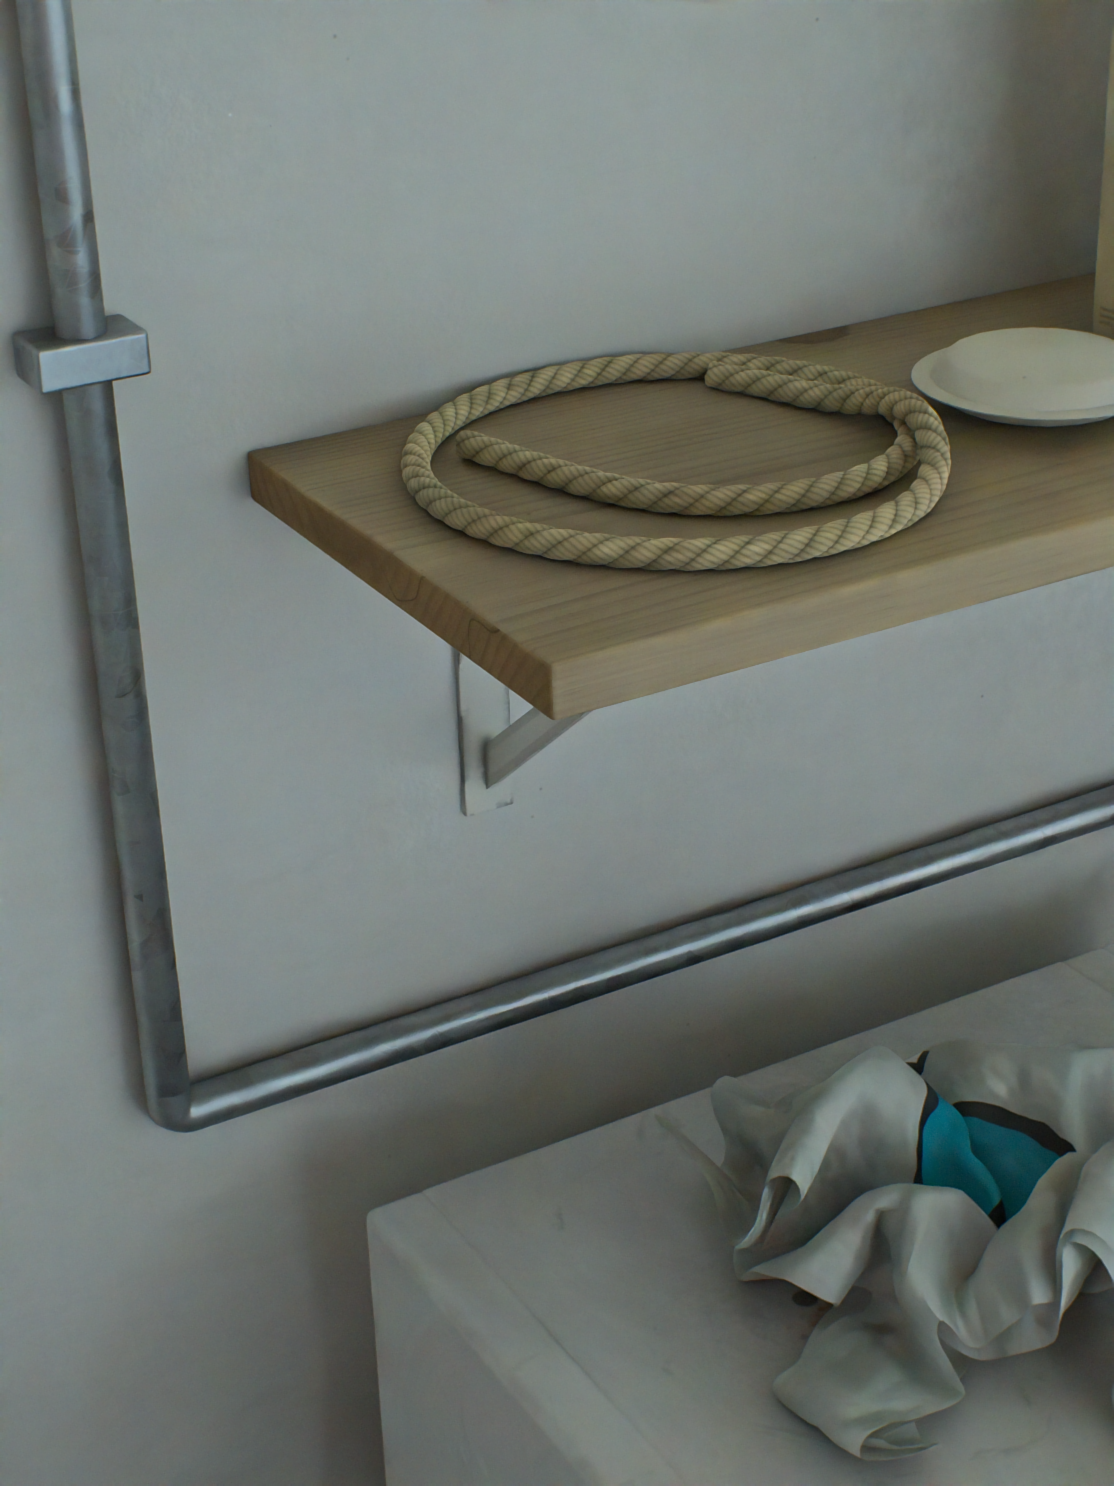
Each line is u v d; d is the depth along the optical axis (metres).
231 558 0.931
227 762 0.962
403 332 0.931
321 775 0.986
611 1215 0.969
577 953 1.085
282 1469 1.111
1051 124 1.046
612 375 0.965
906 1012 1.201
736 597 0.785
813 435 0.914
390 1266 0.965
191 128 0.862
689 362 0.967
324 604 0.958
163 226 0.870
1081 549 0.835
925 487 0.837
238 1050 1.015
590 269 0.961
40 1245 1.002
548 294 0.956
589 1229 0.962
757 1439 0.857
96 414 0.859
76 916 0.954
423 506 0.853
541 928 1.070
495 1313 0.919
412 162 0.908
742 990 1.142
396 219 0.913
